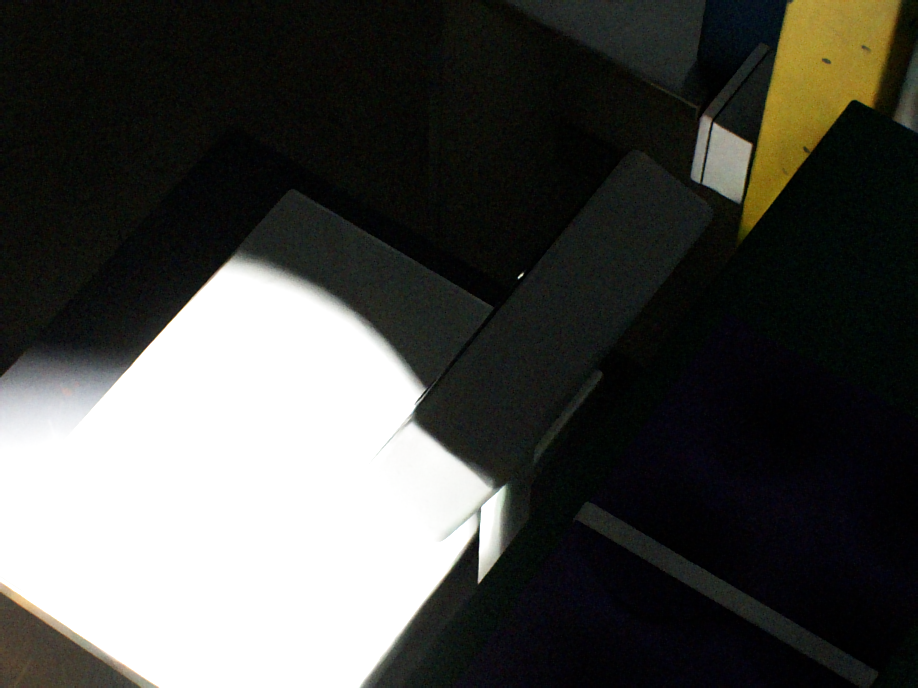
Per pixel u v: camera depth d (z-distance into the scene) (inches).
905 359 54.52
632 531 48.34
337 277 74.50
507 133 95.67
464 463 52.25
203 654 68.14
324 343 73.30
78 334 77.54
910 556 49.41
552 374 53.36
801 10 64.18
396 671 69.64
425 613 69.60
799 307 55.18
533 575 51.72
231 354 73.07
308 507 70.51
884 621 47.76
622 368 77.14
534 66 90.82
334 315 73.81
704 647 47.21
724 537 48.69
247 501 70.58
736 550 48.46
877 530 49.74
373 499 70.66
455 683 50.45
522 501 63.09
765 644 47.95
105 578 69.29
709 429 50.64
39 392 76.46
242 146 81.31
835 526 48.70
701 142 71.48
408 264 74.76
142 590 69.11
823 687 47.98
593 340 53.90
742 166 71.21
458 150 99.01
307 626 68.61
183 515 70.33
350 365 72.93
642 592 48.97
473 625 51.12
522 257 102.59
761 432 50.86
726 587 47.74
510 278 104.65
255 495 70.68
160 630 68.50
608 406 76.44
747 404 50.96
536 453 71.51
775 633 47.26
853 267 55.74
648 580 49.11
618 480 49.06
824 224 56.32
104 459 71.22
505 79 92.74
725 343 50.70
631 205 55.27
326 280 74.44
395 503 56.18
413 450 53.20
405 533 70.12
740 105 70.72
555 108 92.16
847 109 57.99
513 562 51.86
